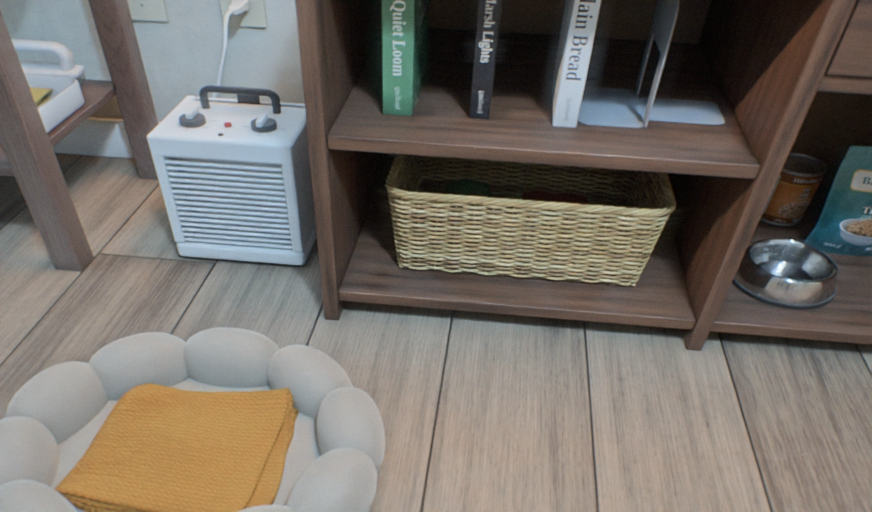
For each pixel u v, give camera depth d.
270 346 0.869
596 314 0.987
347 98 0.924
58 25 1.250
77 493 0.717
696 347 1.005
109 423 0.798
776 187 1.144
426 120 0.875
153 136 0.990
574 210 0.928
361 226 1.135
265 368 0.863
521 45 1.103
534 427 0.889
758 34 0.864
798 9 0.752
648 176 1.074
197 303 1.063
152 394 0.824
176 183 1.066
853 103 1.176
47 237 1.073
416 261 1.037
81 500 0.719
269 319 1.039
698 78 1.013
